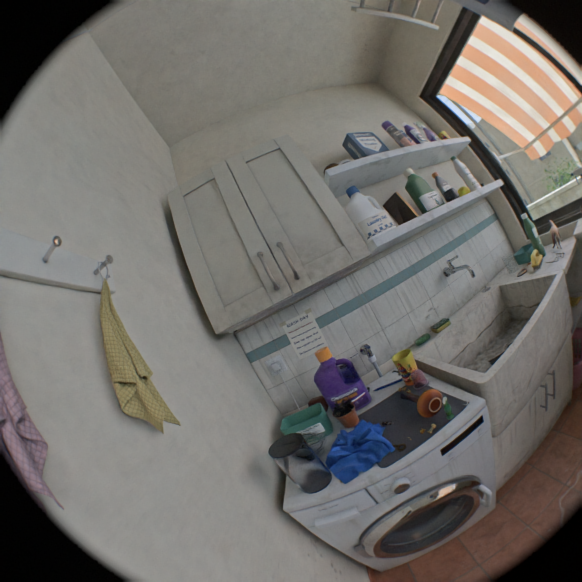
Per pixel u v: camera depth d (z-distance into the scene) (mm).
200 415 406
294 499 353
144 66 425
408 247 1032
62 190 194
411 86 1018
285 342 960
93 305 251
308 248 716
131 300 376
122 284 361
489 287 948
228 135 1121
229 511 238
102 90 278
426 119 1158
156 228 632
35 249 122
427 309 993
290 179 751
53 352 130
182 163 1089
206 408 446
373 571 261
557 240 619
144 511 105
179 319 560
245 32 524
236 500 282
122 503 87
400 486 315
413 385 668
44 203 145
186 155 1099
